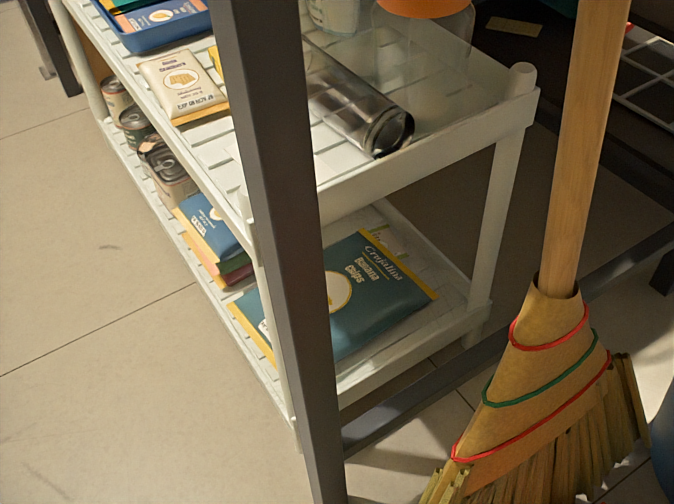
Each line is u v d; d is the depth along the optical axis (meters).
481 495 0.523
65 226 1.107
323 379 0.502
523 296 0.956
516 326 0.433
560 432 0.536
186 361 0.903
